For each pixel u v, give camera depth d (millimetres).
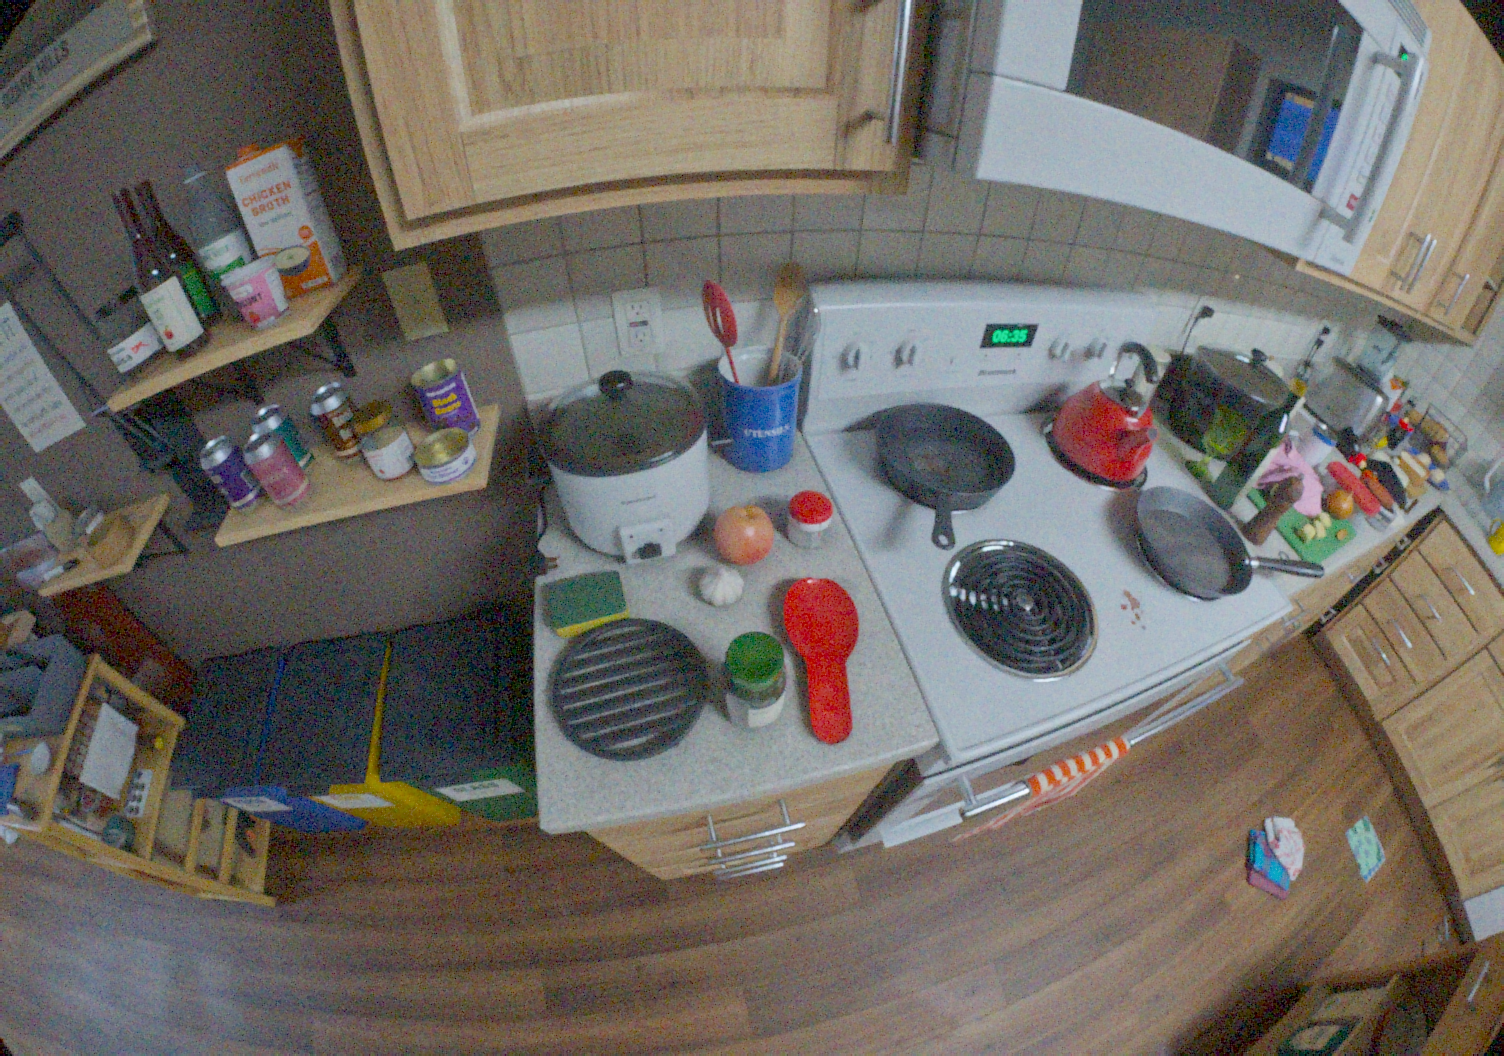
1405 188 380
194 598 883
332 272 505
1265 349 1089
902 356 789
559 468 588
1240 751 1327
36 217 264
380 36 211
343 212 505
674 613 662
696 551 729
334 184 474
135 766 773
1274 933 914
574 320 728
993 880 1173
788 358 730
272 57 325
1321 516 748
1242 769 1285
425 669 1016
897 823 899
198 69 286
